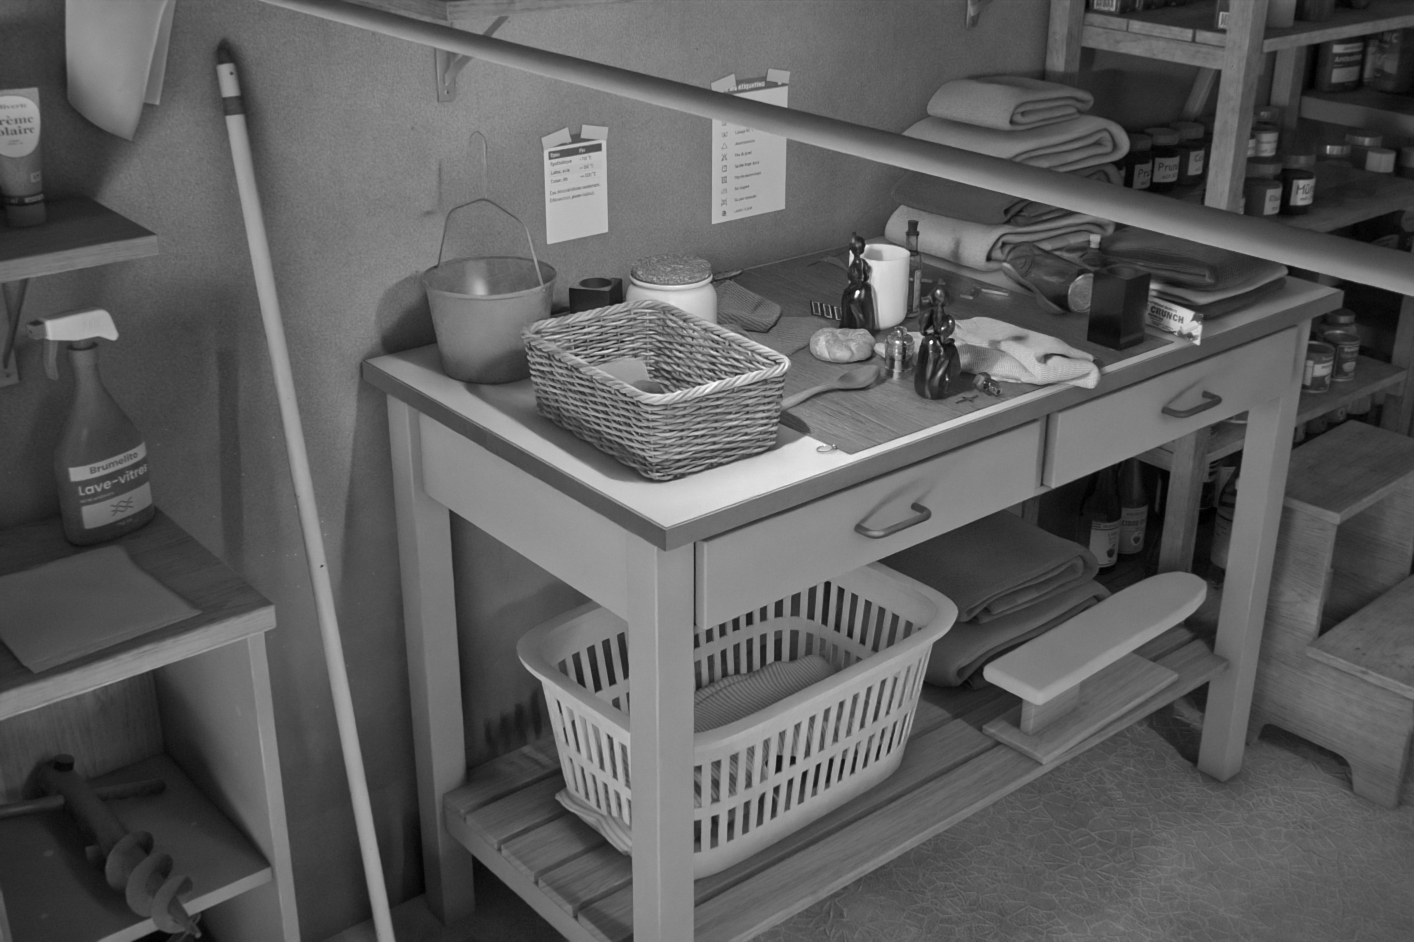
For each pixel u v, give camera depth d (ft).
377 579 7.475
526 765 7.971
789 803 7.684
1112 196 0.596
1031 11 9.189
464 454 6.758
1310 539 8.924
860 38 8.396
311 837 7.687
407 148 6.889
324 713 7.514
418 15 6.731
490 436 6.345
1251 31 8.346
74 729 6.689
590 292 6.916
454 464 6.848
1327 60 11.035
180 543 6.152
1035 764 8.032
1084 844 8.695
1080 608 9.045
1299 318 7.930
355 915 8.012
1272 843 8.723
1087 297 7.663
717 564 5.904
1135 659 8.880
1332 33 8.860
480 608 7.925
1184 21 9.004
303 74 6.484
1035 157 8.336
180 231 6.355
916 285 7.555
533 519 6.453
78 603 5.674
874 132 0.684
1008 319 7.634
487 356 6.724
